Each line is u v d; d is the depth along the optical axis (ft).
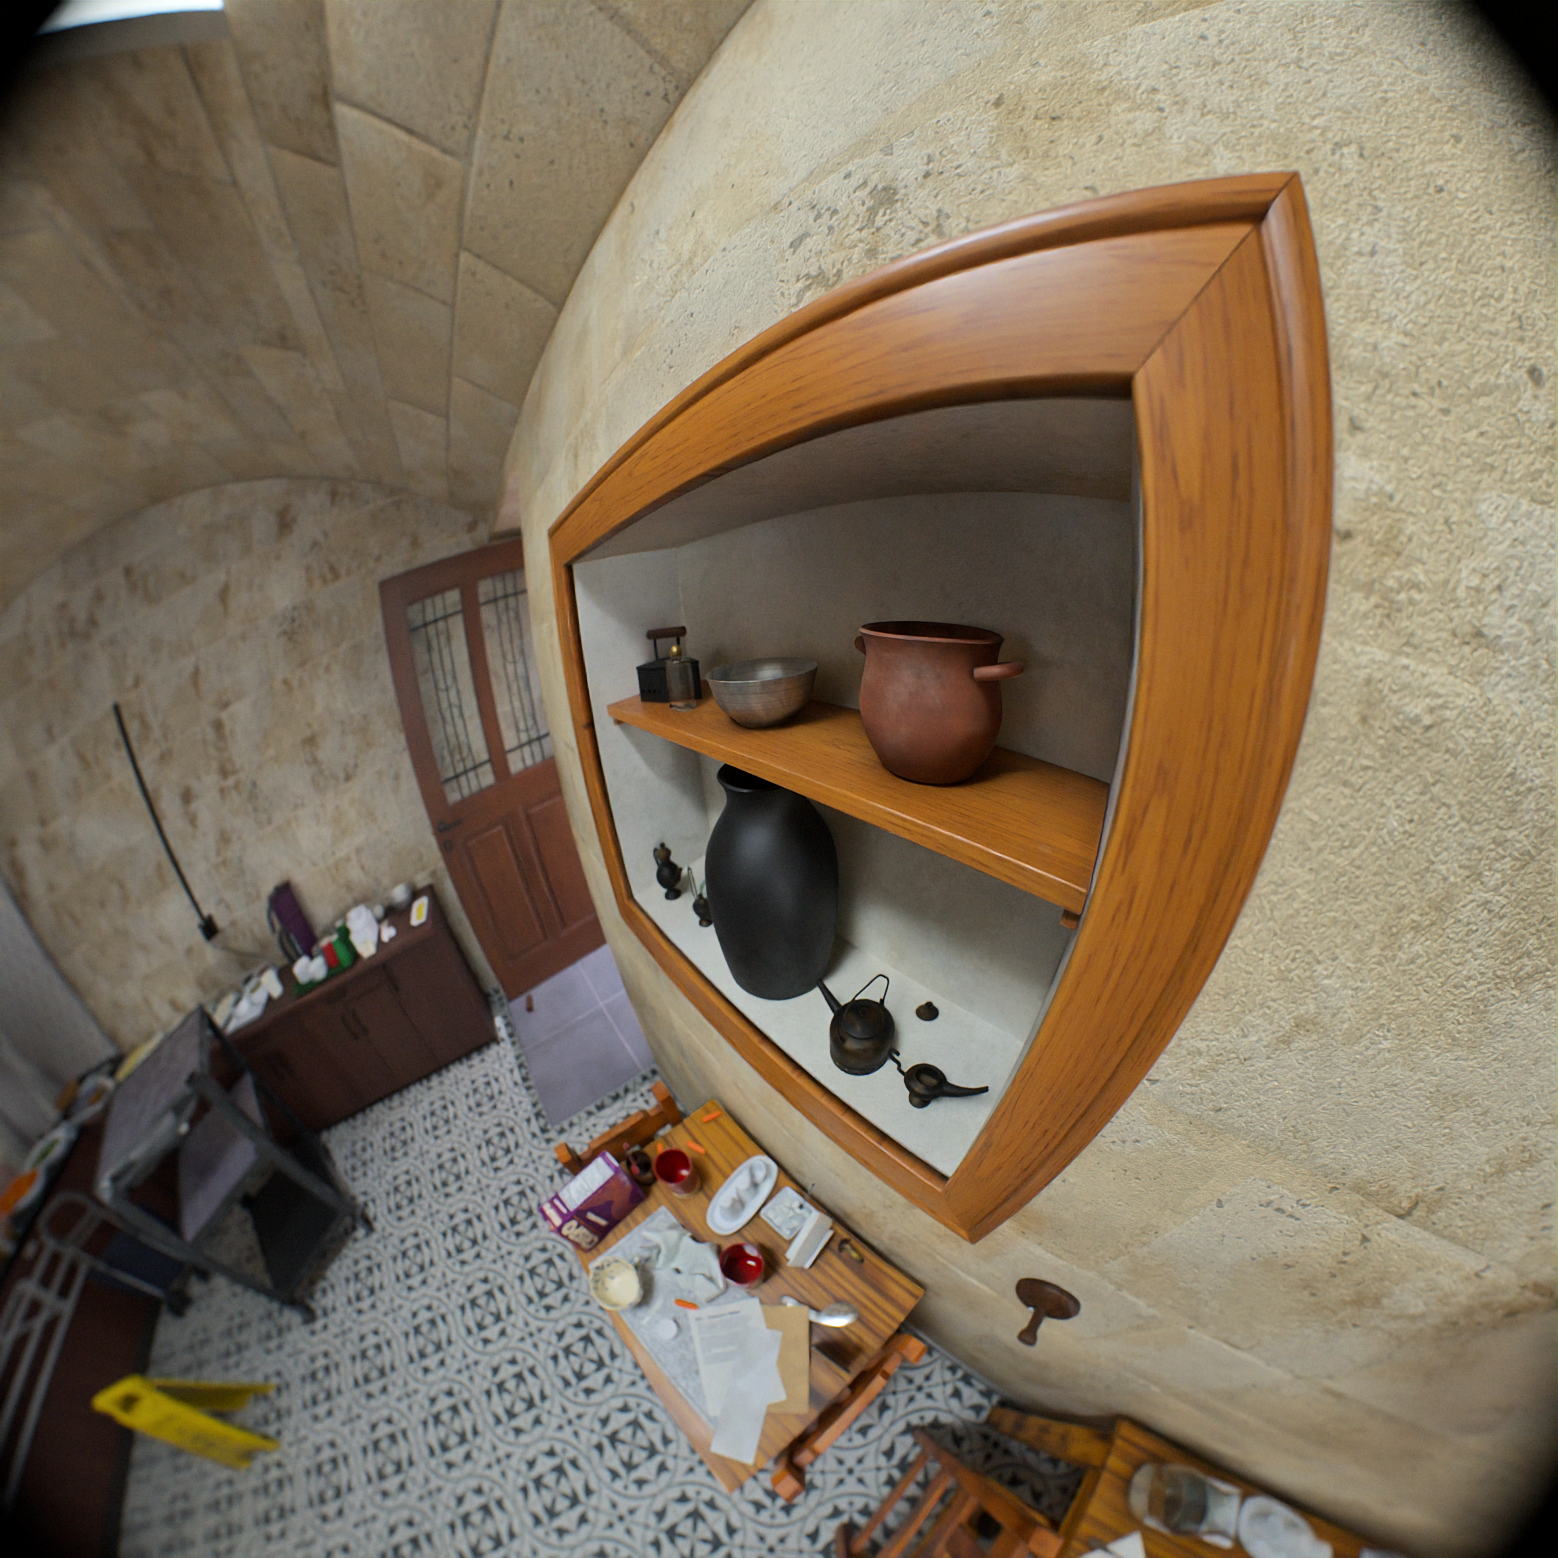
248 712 2.584
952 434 0.610
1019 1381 1.096
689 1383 1.088
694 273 0.689
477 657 5.080
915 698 0.993
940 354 0.403
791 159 0.337
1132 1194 0.524
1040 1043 0.660
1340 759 0.169
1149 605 0.342
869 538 1.444
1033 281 0.241
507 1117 4.729
